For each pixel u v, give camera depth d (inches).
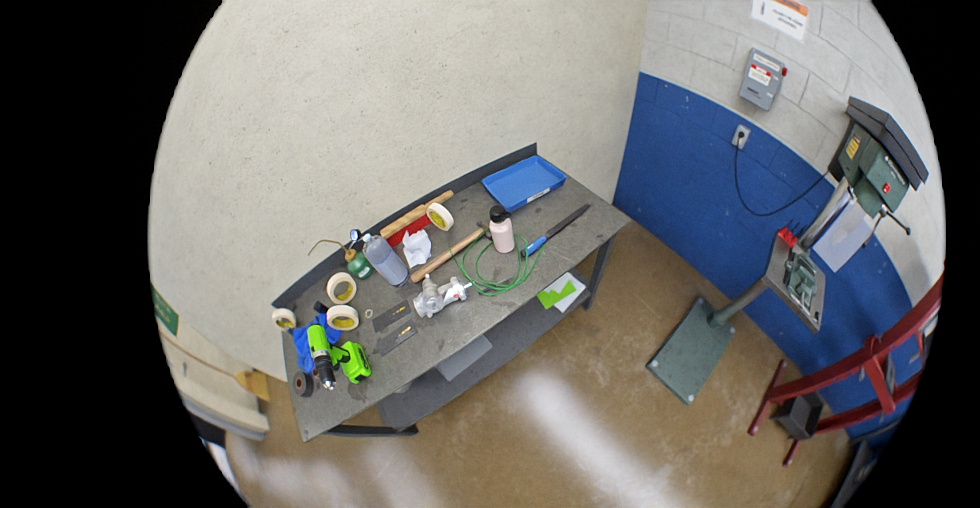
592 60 39.42
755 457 29.14
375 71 19.55
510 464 37.52
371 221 31.28
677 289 64.02
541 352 54.64
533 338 47.54
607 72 43.92
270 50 7.65
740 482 25.70
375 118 23.32
